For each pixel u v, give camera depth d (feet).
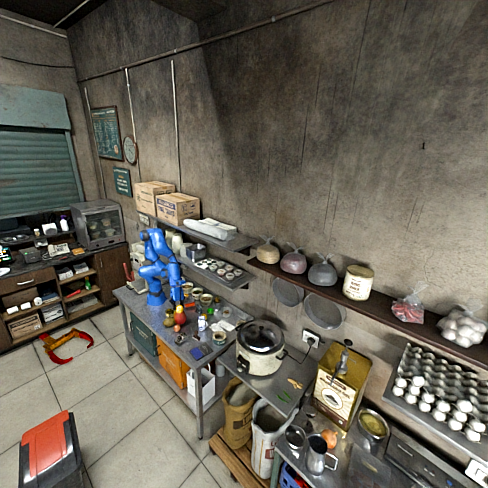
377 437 4.461
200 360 5.817
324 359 4.795
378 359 4.779
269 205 5.541
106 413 7.439
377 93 3.658
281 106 4.716
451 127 3.245
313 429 4.709
